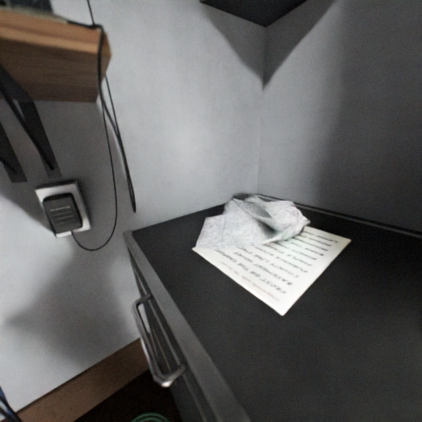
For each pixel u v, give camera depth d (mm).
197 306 259
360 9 401
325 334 211
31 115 346
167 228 505
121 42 392
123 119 436
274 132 651
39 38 168
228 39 522
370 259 327
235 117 616
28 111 342
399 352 189
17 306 427
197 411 252
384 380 169
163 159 519
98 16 360
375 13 385
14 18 157
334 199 547
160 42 432
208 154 599
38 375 502
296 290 273
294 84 554
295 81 549
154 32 419
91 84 282
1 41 160
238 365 188
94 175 436
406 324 215
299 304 250
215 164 627
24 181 367
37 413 522
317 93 511
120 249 527
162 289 292
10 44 165
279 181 688
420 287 263
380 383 167
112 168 411
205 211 607
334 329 215
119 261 536
